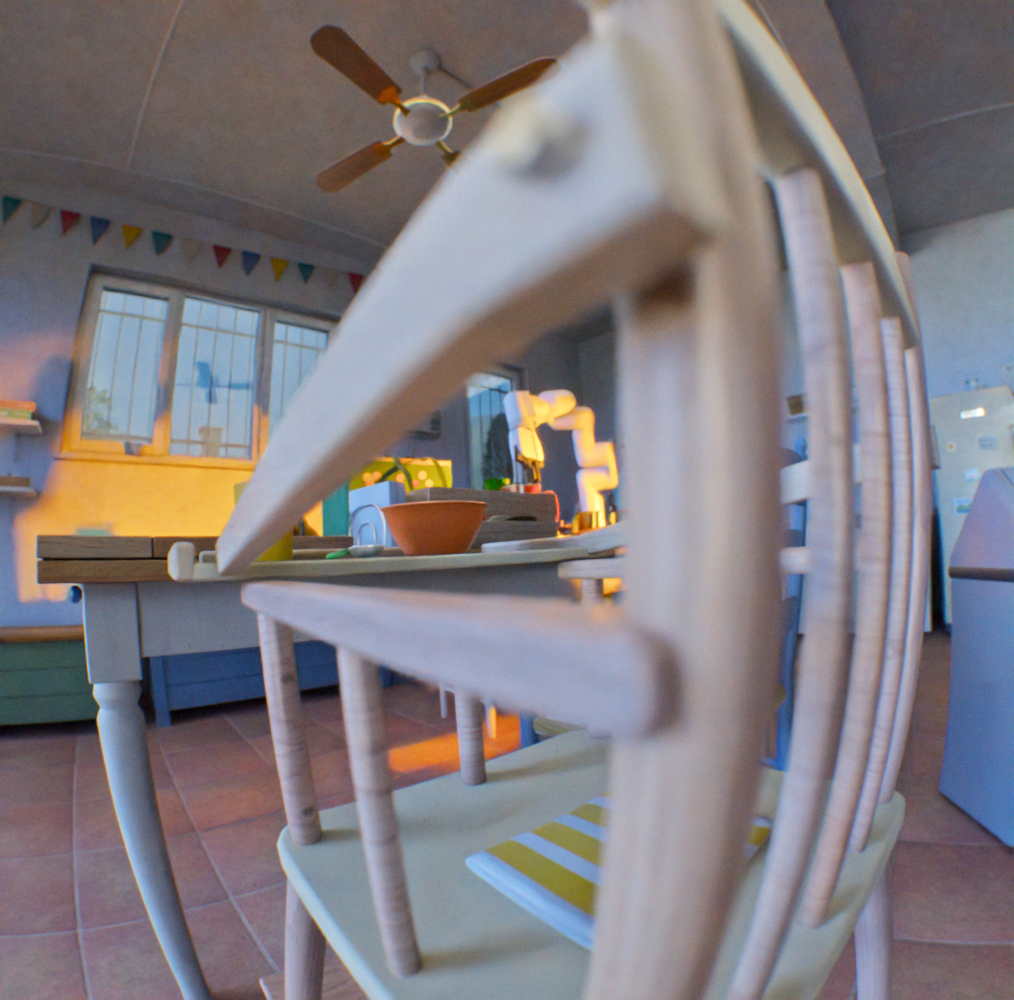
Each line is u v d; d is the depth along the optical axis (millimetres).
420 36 1619
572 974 163
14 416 1683
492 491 1013
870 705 160
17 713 1421
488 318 68
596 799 323
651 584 71
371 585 833
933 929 488
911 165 2128
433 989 156
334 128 2111
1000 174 1899
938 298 2733
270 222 2800
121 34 1185
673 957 66
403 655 116
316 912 212
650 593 71
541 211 54
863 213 150
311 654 2463
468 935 195
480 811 329
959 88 1407
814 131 111
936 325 2766
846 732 167
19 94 1199
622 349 81
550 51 1740
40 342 1915
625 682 66
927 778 1002
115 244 2199
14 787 1037
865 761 160
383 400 92
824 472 118
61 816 970
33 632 1611
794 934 159
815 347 119
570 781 371
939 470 2375
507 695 85
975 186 2108
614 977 70
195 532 2482
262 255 2877
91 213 2078
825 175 120
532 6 1492
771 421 66
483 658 91
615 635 70
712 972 68
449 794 359
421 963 170
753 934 119
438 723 2103
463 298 67
